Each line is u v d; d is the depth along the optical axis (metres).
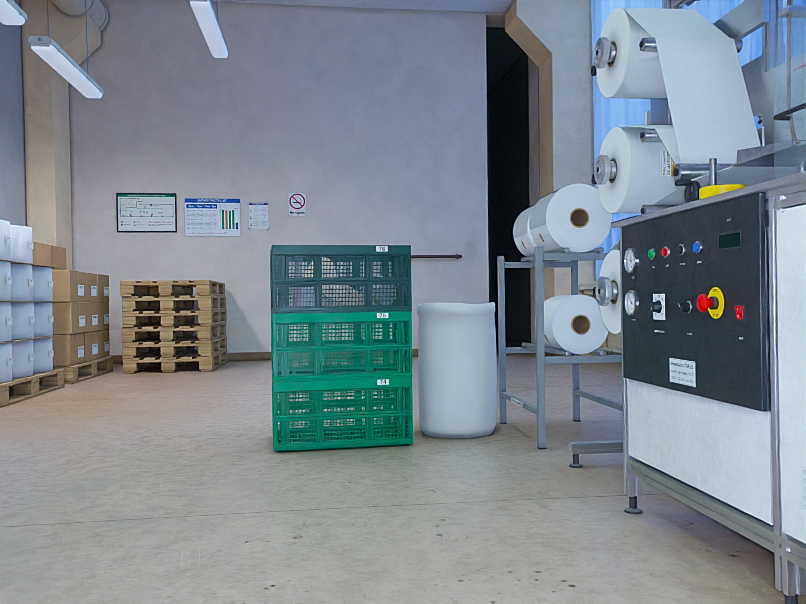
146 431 3.783
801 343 1.406
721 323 1.677
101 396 5.279
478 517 2.196
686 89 2.274
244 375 6.652
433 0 8.328
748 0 2.337
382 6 8.476
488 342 3.518
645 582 1.687
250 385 5.829
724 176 2.051
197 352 7.685
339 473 2.783
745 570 1.760
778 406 1.498
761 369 1.532
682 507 2.285
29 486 2.677
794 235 1.422
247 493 2.513
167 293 7.040
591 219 3.270
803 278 1.397
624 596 1.609
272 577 1.743
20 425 4.055
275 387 3.175
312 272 3.337
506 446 3.254
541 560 1.831
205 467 2.924
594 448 2.847
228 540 2.020
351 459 3.027
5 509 2.382
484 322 3.504
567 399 4.763
